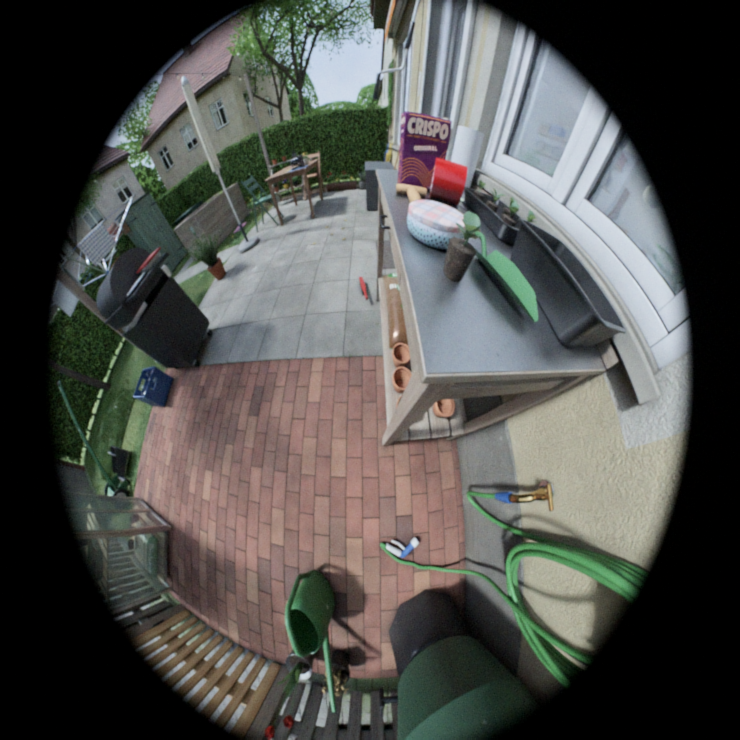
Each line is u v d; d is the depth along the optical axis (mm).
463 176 296
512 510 420
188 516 666
